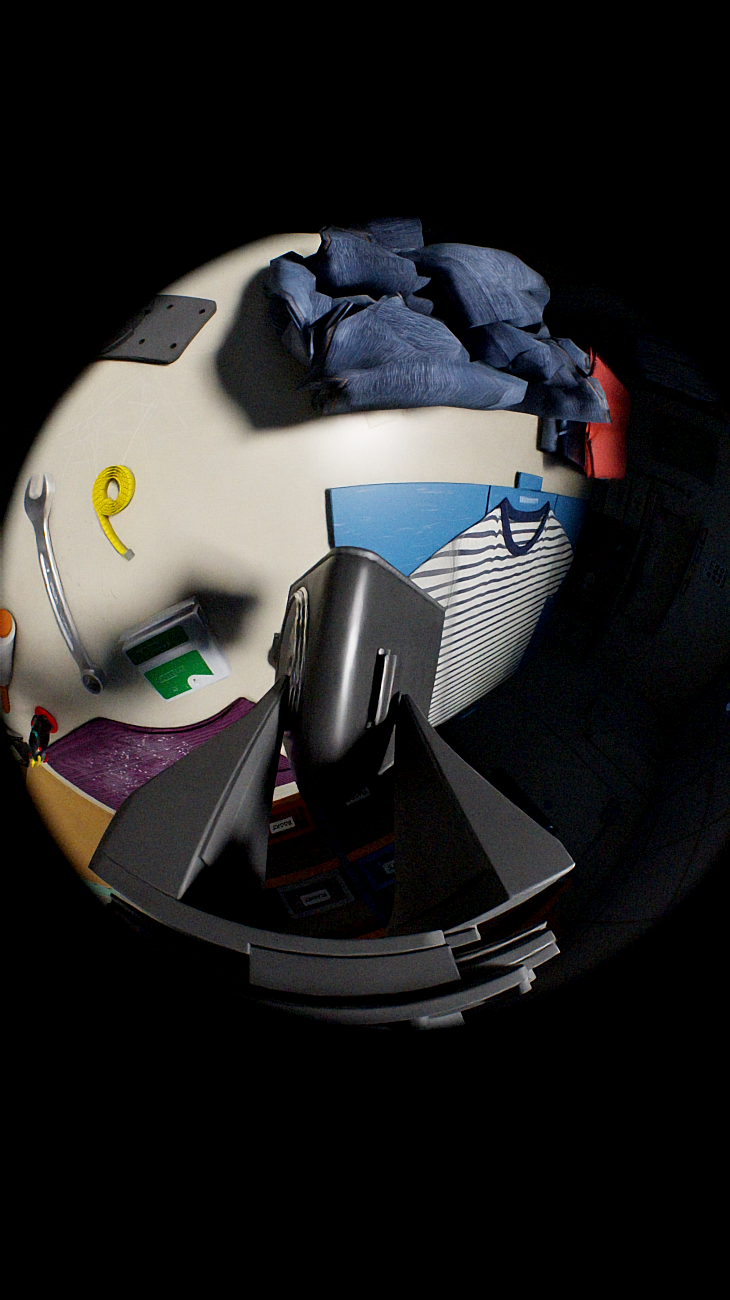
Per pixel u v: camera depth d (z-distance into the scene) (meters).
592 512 2.115
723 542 0.779
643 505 1.252
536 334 0.116
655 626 1.767
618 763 1.459
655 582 1.669
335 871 0.793
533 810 4.161
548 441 0.296
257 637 0.262
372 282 0.061
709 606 1.091
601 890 0.600
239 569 0.213
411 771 0.071
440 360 0.099
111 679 0.162
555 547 0.495
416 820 0.060
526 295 0.071
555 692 2.217
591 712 1.865
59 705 0.101
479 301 0.079
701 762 0.658
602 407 0.144
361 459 0.217
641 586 1.814
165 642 0.176
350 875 0.774
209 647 0.208
